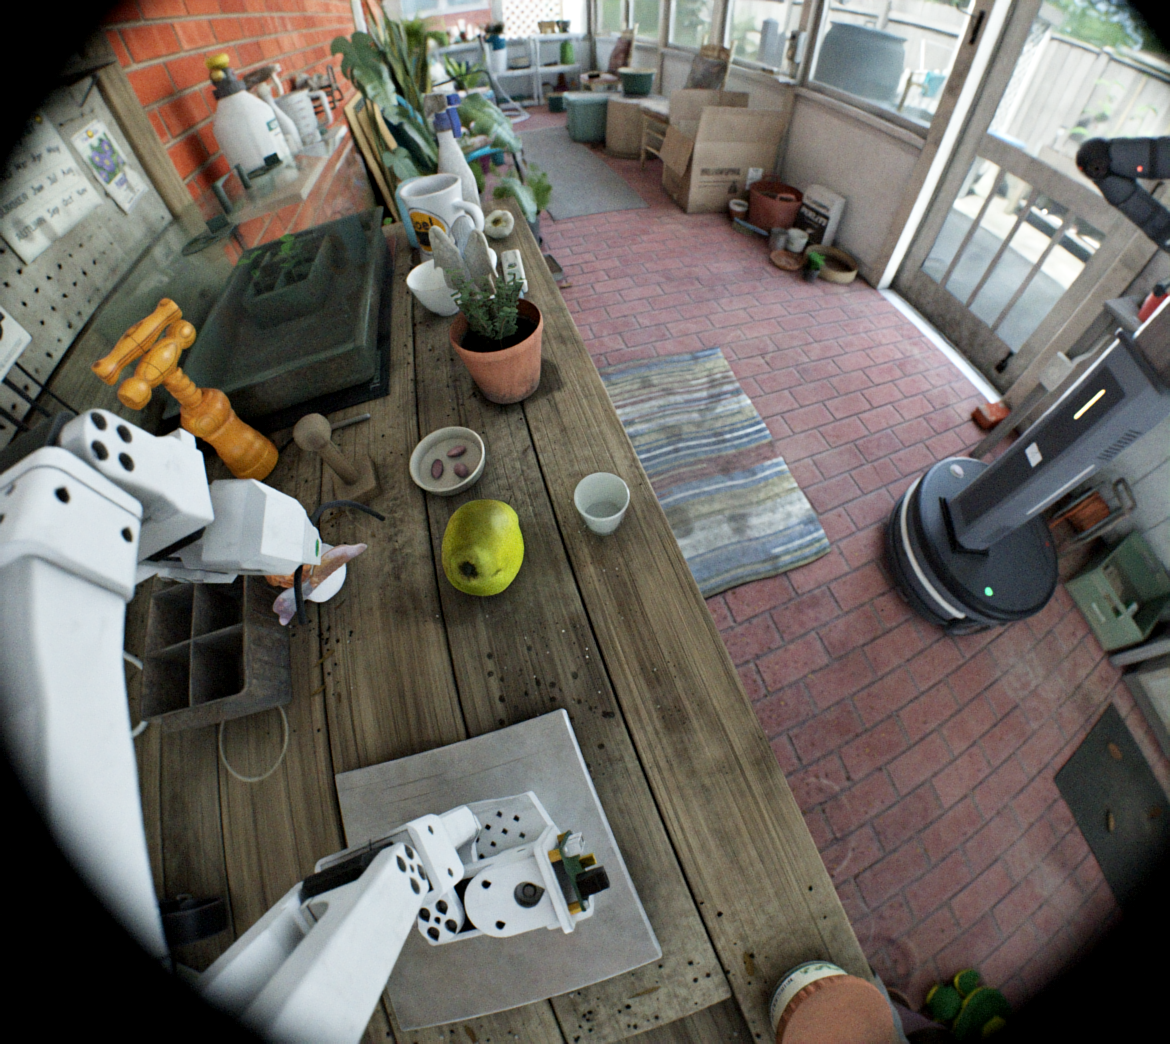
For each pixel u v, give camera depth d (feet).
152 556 0.376
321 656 0.943
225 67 1.598
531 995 0.517
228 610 0.931
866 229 6.807
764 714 3.302
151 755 0.719
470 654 0.968
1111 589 3.221
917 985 1.875
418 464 1.245
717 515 4.395
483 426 1.368
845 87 6.024
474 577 0.883
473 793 0.749
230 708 0.745
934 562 3.221
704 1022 0.558
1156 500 3.382
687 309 6.404
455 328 1.289
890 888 2.380
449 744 0.844
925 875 2.400
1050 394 4.553
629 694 0.926
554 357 1.555
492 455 1.304
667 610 1.042
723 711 0.901
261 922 0.264
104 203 1.032
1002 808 2.620
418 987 0.506
